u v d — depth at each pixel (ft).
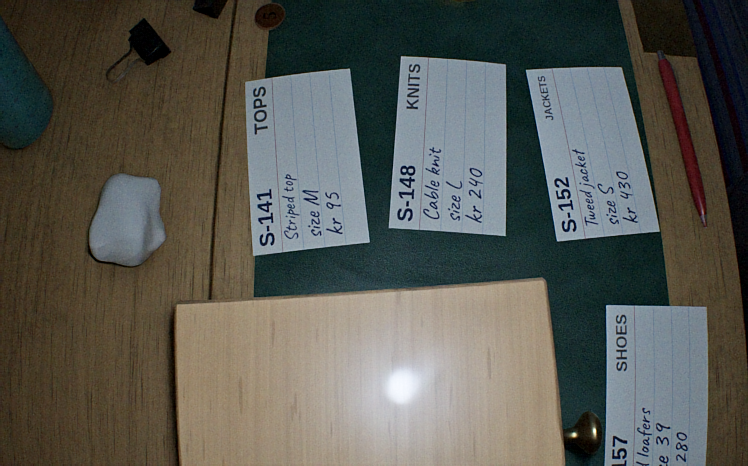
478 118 1.394
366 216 1.328
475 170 1.357
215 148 1.373
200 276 1.288
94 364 1.229
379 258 1.302
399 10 1.481
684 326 1.259
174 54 1.446
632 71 1.441
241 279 1.287
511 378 0.889
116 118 1.397
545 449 0.858
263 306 0.917
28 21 1.494
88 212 1.328
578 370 1.236
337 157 1.364
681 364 1.234
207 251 1.304
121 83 1.425
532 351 0.900
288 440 0.860
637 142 1.385
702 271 1.298
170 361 1.235
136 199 1.197
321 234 1.312
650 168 1.367
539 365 0.894
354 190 1.344
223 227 1.320
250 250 1.306
